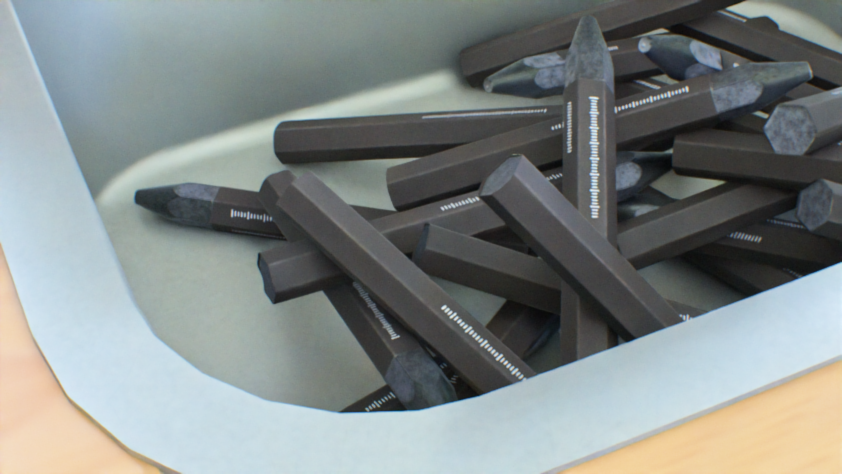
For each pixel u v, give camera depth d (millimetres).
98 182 456
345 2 468
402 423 224
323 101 487
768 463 218
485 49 489
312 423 224
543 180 336
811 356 232
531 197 332
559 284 379
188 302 429
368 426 223
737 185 402
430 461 218
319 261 376
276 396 402
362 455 219
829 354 232
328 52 477
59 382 231
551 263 342
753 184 399
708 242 402
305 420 224
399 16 480
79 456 221
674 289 430
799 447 220
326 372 408
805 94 433
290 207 370
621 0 475
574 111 389
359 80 489
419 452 219
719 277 429
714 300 426
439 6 485
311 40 471
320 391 403
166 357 234
